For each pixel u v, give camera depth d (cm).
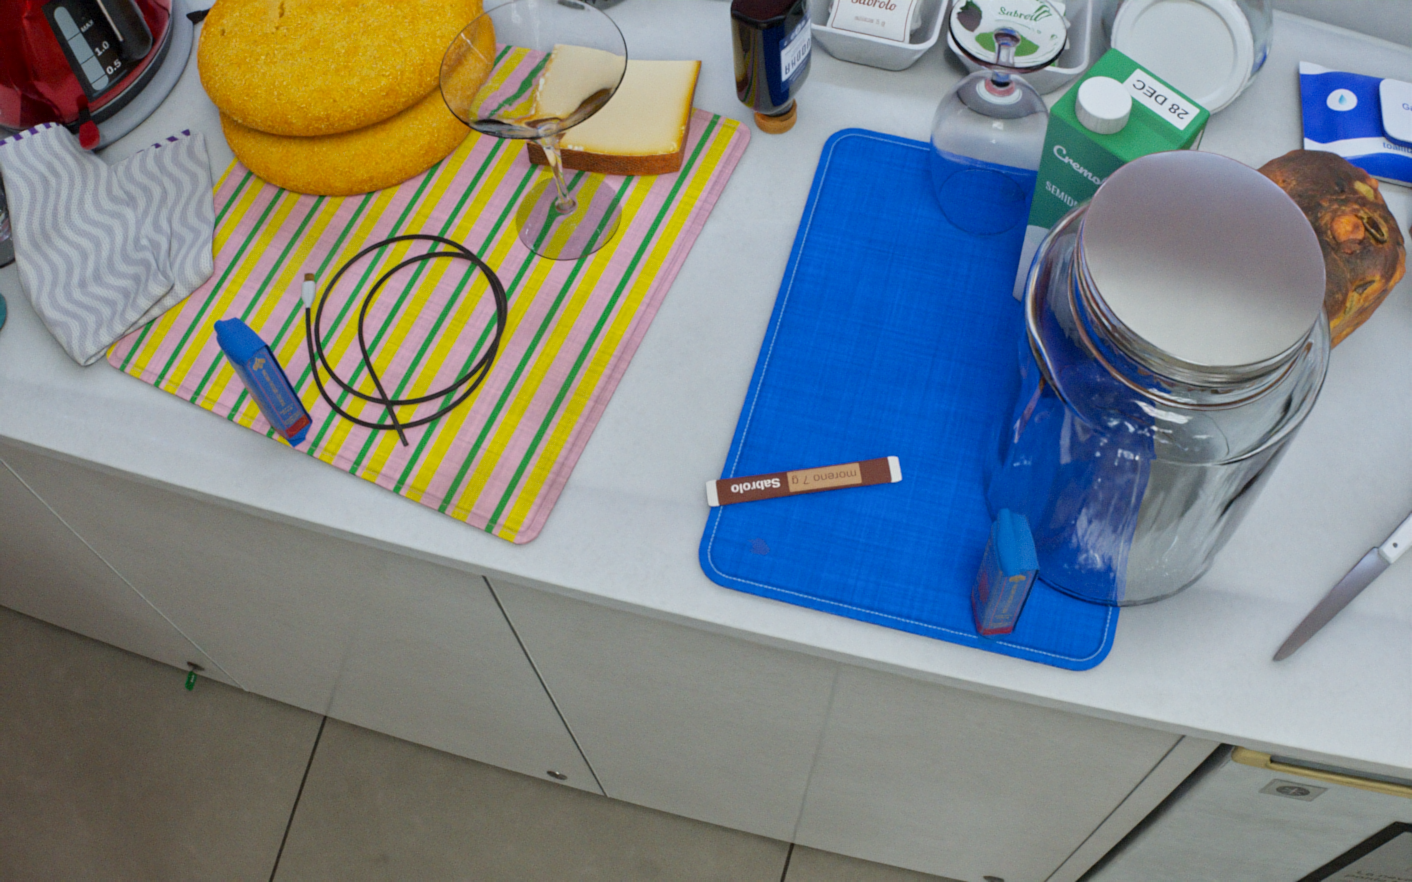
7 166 102.8
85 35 104.0
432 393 99.6
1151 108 81.4
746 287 102.1
